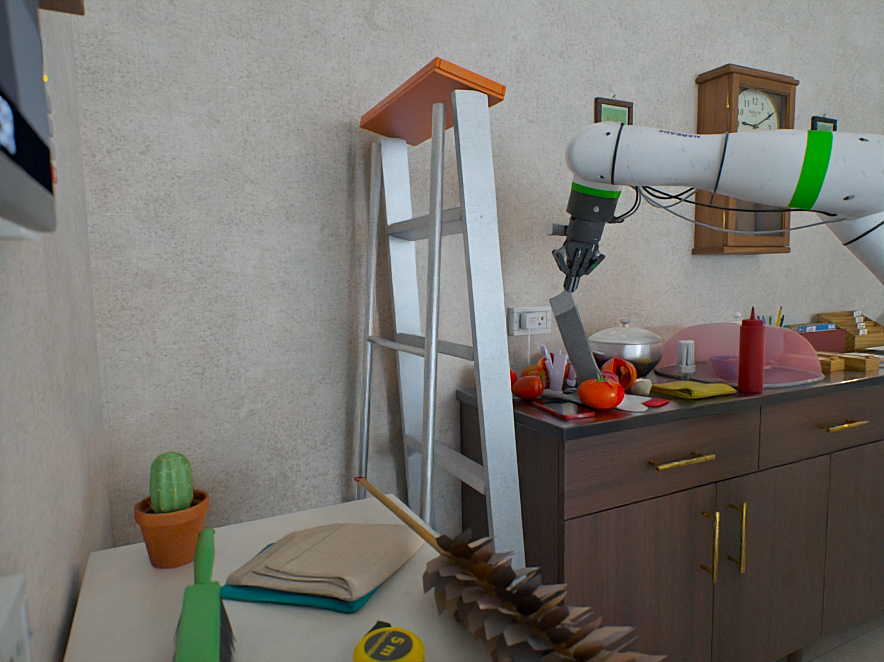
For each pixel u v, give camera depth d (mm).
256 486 1305
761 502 1421
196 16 1174
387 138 1298
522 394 1347
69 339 794
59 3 483
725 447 1344
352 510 861
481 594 546
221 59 1201
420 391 1402
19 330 511
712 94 1765
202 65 1186
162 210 1176
